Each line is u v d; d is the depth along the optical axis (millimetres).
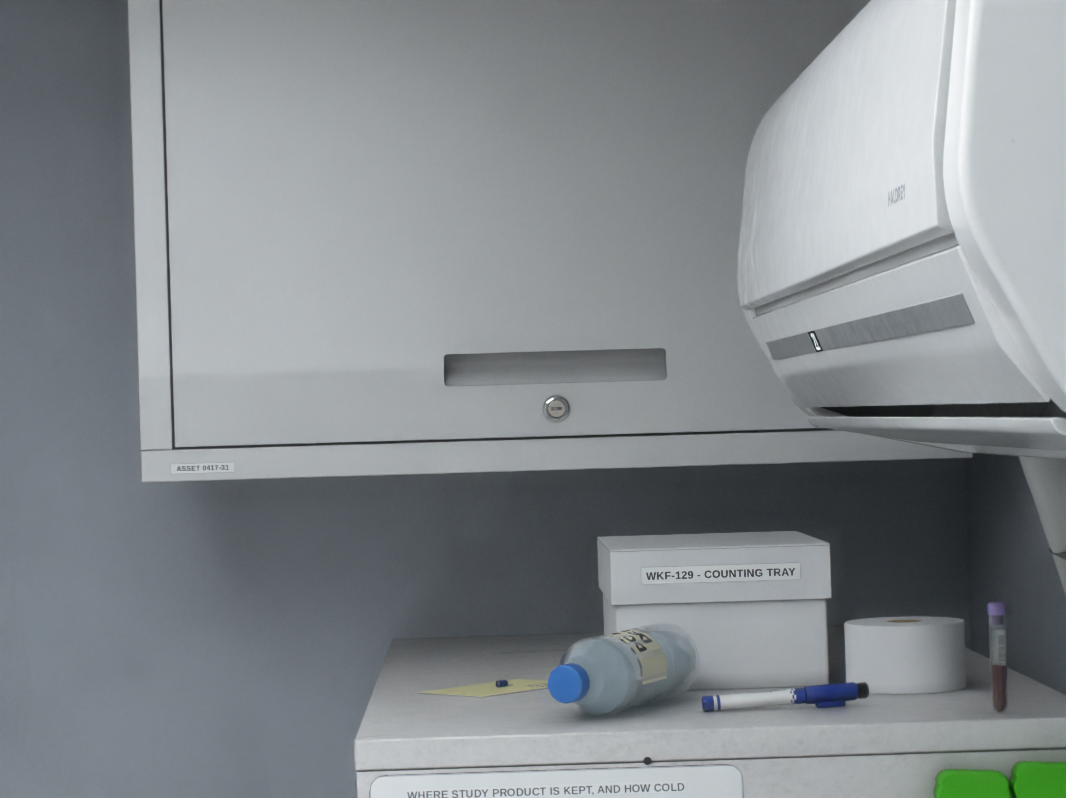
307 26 2550
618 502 2951
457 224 2551
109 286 2942
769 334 1938
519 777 2017
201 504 2943
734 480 2954
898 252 1291
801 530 2955
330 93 2550
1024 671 2669
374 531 2946
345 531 2945
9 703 2937
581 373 2565
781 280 1732
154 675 2940
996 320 1149
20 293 2940
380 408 2548
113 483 2941
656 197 2555
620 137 2555
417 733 2044
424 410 2549
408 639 2909
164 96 2564
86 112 2943
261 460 2545
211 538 2942
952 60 1141
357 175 2550
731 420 2555
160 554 2941
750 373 2555
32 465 2939
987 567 2848
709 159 2556
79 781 2938
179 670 2941
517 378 2560
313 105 2549
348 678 2944
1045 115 1105
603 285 2553
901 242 1252
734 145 2557
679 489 2953
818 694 2133
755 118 2557
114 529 2940
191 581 2942
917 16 1228
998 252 1104
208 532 2942
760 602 2297
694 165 2556
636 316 2554
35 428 2940
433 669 2556
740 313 2556
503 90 2553
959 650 2237
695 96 2556
